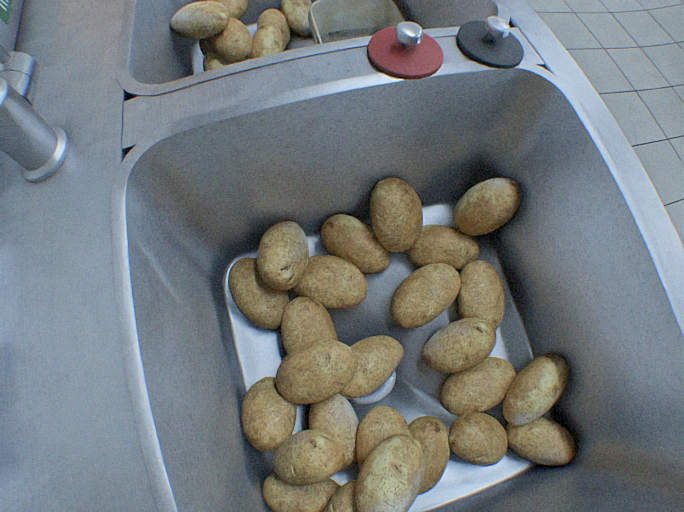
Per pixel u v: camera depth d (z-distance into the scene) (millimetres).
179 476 239
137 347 252
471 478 462
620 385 341
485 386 449
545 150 395
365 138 399
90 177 300
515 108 397
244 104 321
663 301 271
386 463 352
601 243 343
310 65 339
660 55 1658
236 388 467
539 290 476
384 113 369
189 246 434
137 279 280
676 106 1527
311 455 360
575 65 355
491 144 464
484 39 344
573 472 386
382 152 432
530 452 423
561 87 339
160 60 471
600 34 1685
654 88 1565
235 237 517
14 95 239
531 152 422
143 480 221
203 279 466
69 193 295
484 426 423
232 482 335
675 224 1293
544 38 367
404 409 496
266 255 456
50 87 341
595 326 374
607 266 340
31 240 279
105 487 217
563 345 442
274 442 411
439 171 507
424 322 496
